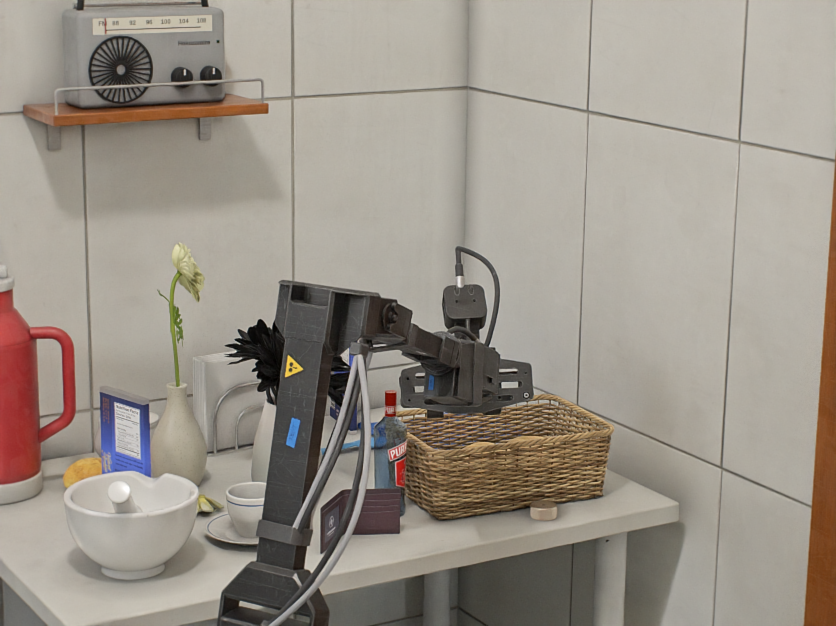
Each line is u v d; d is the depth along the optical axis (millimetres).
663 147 2265
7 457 2229
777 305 2115
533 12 2475
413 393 2053
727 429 2218
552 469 2245
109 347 2439
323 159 2545
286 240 2543
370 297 1638
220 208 2480
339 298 1638
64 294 2390
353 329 1640
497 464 2209
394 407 2192
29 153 2326
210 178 2463
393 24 2556
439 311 2698
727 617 2259
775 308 2119
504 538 2153
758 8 2087
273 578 1638
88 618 1908
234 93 2454
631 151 2322
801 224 2065
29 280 2362
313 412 1633
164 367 2487
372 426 2560
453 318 2035
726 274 2188
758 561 2196
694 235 2232
